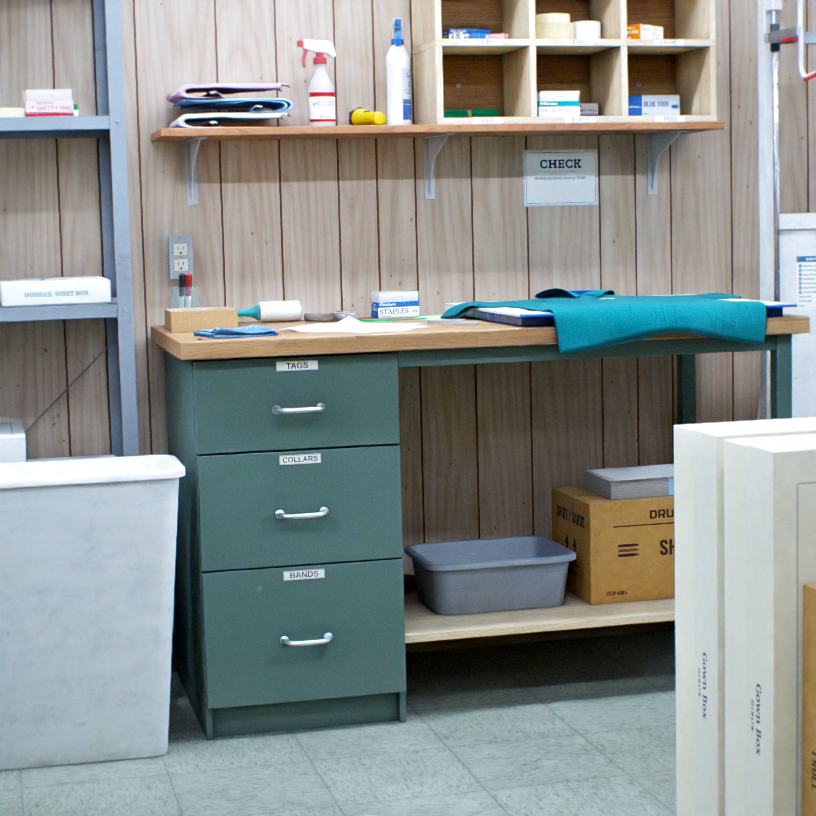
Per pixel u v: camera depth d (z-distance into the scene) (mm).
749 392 4858
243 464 3871
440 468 4668
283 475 3895
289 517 3866
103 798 3546
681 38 4644
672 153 4736
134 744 3800
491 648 4710
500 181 4630
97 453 4449
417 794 3527
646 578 4324
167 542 3743
